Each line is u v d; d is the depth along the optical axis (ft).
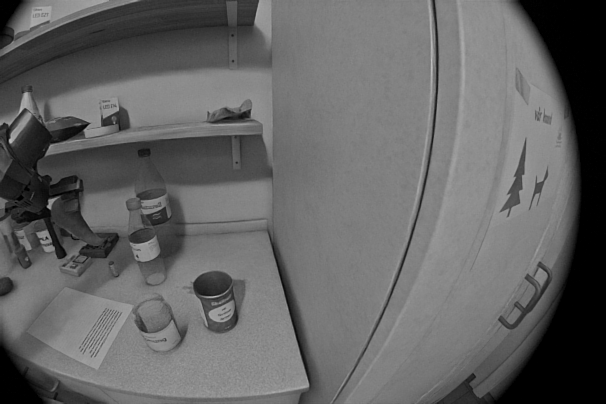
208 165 2.174
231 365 1.025
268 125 2.126
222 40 1.781
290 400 1.079
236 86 1.953
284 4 1.216
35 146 0.603
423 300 0.406
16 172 0.534
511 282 0.576
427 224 0.353
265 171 2.284
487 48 0.225
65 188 0.851
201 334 1.216
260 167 2.261
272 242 2.599
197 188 2.239
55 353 0.801
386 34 0.388
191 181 2.204
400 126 0.406
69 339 0.944
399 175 0.425
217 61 1.845
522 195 0.367
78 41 1.301
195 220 2.359
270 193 2.377
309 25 0.841
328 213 0.839
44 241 1.710
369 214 0.551
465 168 0.295
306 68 0.957
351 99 0.595
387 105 0.439
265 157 2.233
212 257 1.997
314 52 0.832
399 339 0.460
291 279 1.596
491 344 1.091
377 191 0.511
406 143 0.394
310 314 1.117
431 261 0.358
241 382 0.927
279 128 1.736
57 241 1.695
